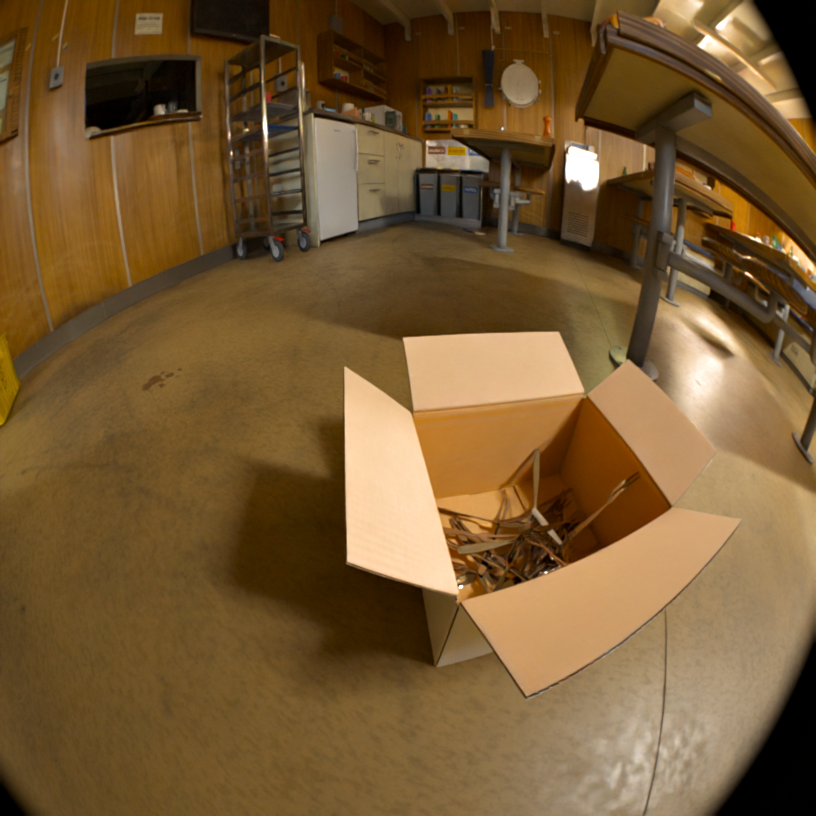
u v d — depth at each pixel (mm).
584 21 1705
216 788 157
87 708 161
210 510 463
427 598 327
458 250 2085
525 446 447
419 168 3295
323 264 1787
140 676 232
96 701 176
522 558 379
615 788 101
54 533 353
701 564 114
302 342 952
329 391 736
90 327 1314
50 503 403
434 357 446
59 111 718
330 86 2577
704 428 512
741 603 156
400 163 3084
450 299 1233
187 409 690
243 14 1426
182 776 154
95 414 669
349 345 923
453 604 221
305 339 968
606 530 349
